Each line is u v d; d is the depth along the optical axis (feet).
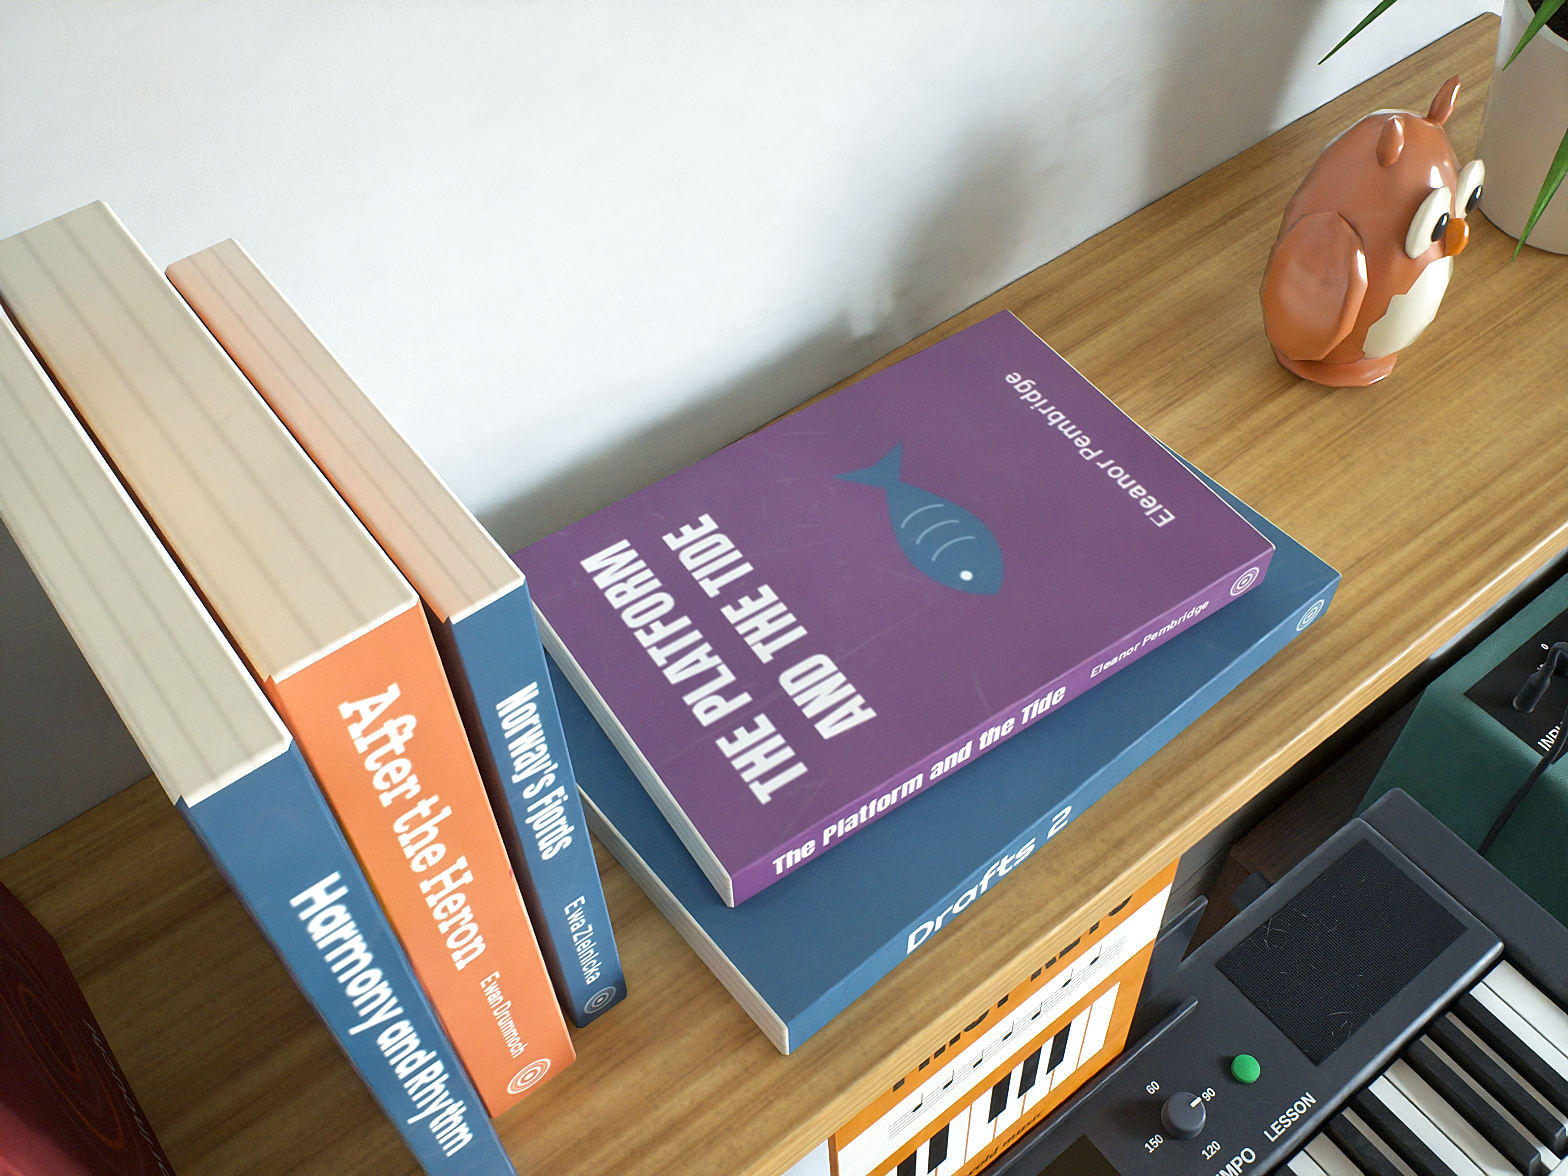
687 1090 1.257
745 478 1.503
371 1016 0.709
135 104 1.023
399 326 1.293
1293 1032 2.937
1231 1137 2.819
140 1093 1.262
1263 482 1.655
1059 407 1.556
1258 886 3.440
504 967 1.079
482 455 1.462
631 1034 1.287
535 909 1.115
